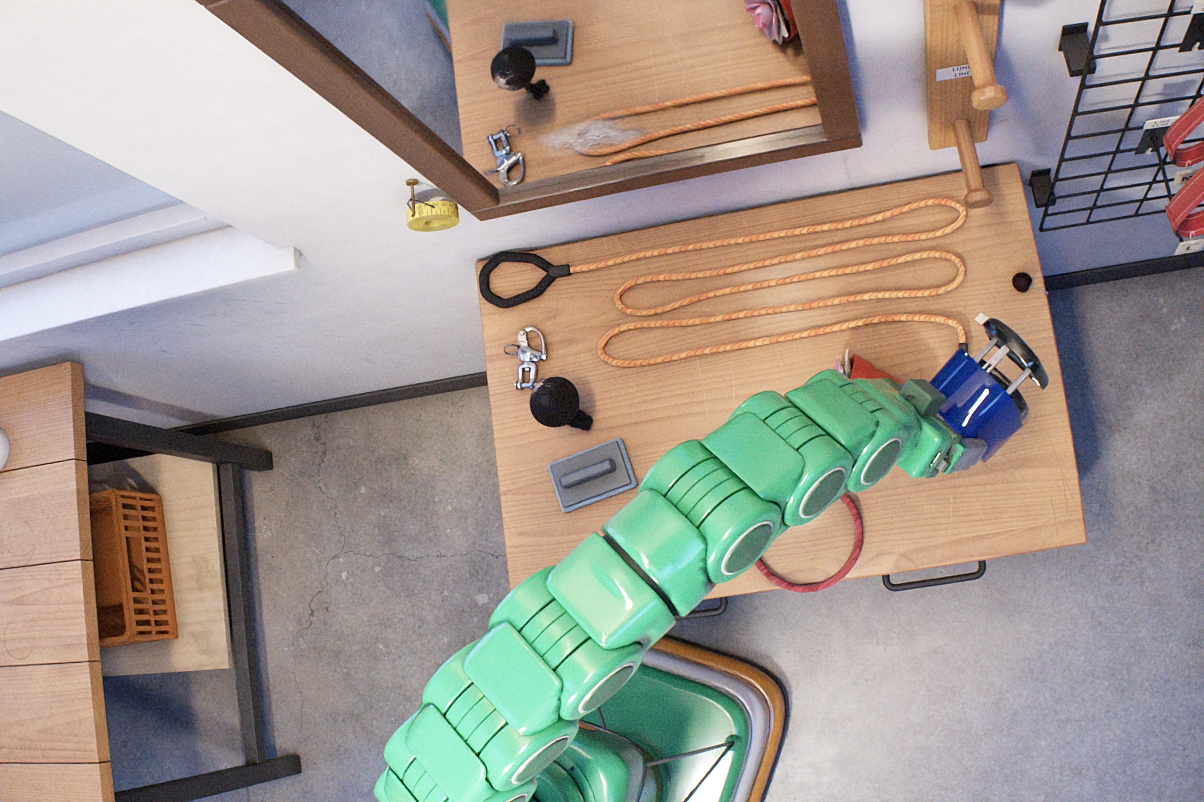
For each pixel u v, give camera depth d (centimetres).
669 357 156.6
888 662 217.1
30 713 185.7
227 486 250.3
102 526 257.3
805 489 92.9
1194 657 196.4
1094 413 209.1
